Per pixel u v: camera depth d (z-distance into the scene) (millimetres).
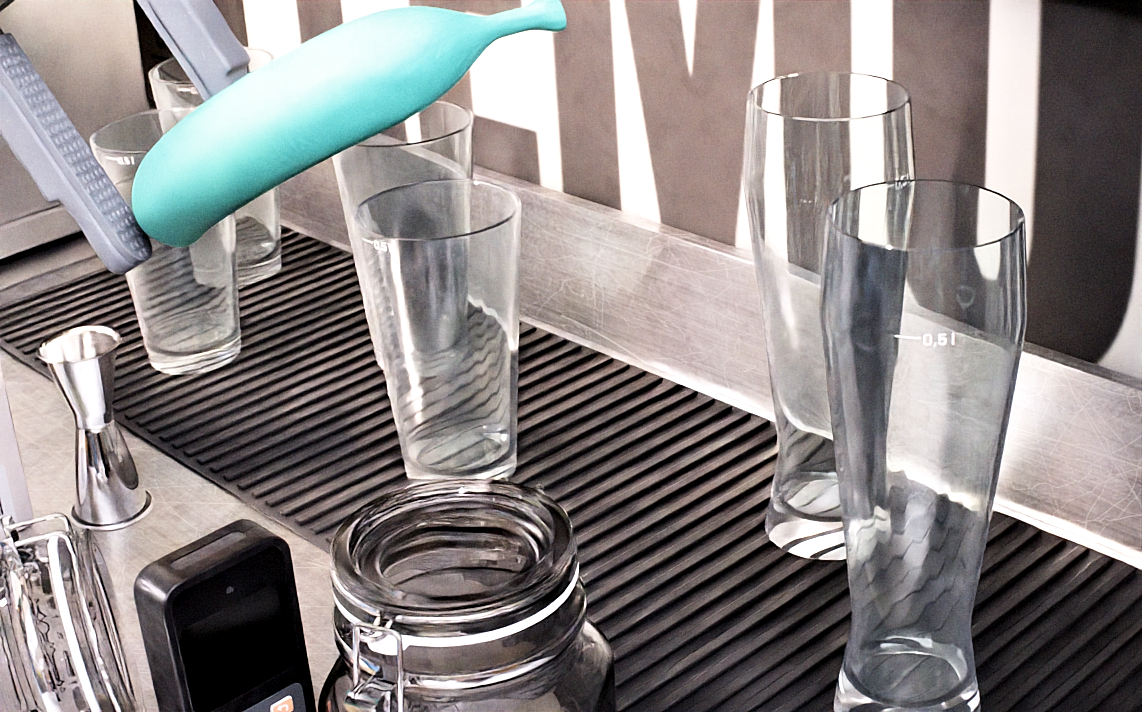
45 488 960
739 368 995
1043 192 812
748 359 987
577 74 1035
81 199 602
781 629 786
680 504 894
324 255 1239
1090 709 715
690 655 773
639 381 1032
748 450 942
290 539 896
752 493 905
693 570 842
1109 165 779
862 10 857
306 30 1237
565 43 1033
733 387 1004
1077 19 765
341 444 982
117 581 867
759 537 865
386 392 1033
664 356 1041
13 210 1264
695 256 991
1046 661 752
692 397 1009
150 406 1036
